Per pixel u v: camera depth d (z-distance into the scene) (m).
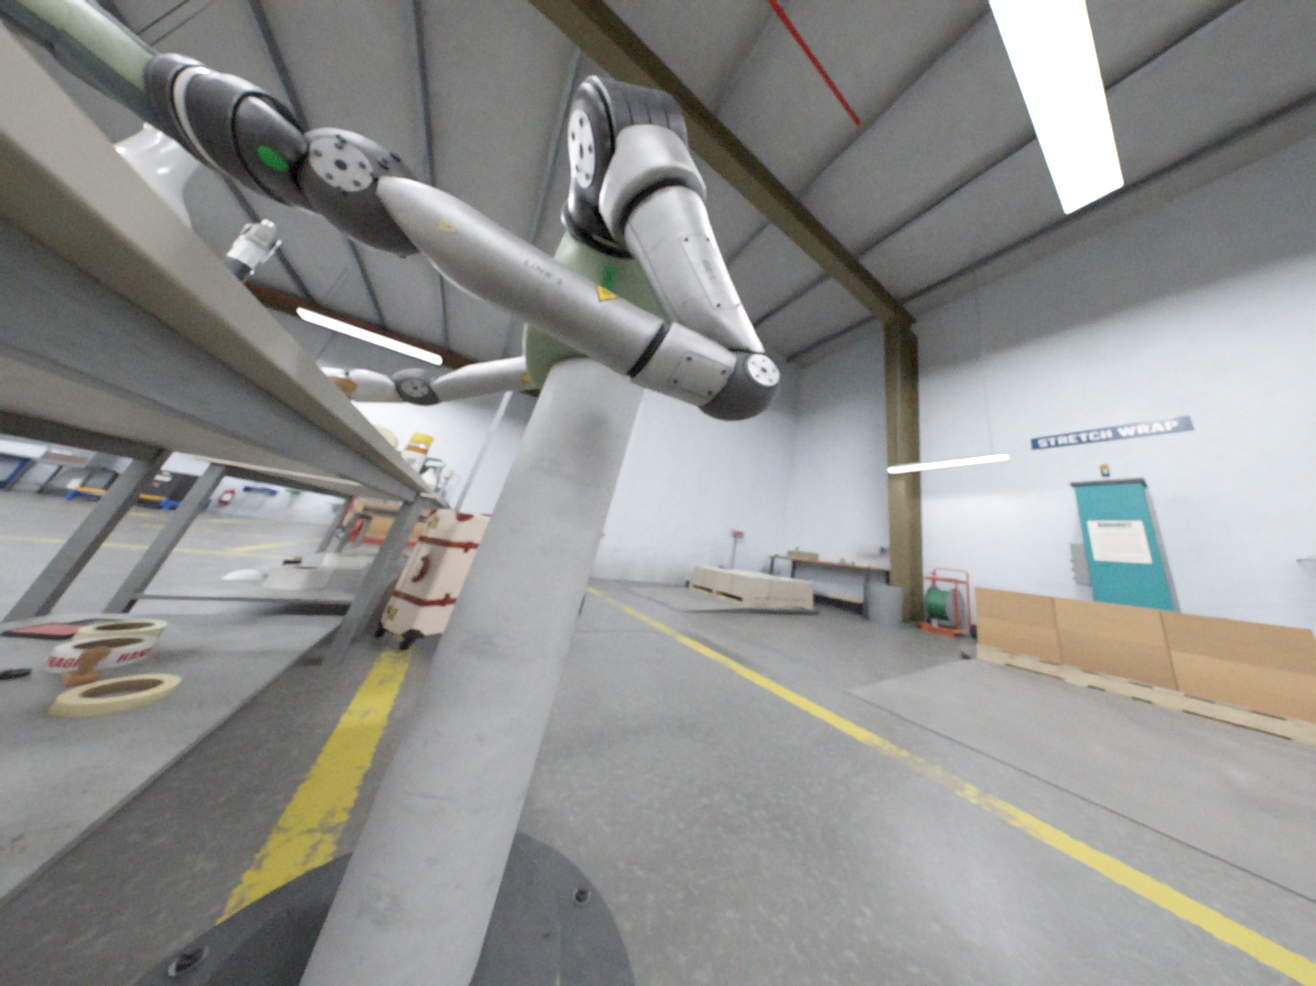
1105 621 2.008
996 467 4.390
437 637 1.478
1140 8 2.719
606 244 0.405
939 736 1.179
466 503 9.538
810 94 3.470
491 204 5.131
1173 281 3.693
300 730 0.764
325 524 7.908
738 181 3.897
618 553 4.828
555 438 0.407
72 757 0.437
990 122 3.495
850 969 0.447
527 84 3.694
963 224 4.505
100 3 3.418
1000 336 4.898
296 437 0.362
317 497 7.905
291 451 0.364
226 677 0.672
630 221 0.325
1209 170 3.634
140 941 0.380
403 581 1.411
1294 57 2.850
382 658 1.193
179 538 1.156
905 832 0.705
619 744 0.876
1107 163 2.684
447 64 3.620
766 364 0.315
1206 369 3.305
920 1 2.827
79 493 5.617
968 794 0.866
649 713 1.061
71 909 0.400
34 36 0.185
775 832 0.658
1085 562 3.115
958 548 4.415
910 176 4.054
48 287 0.143
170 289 0.158
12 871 0.308
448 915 0.282
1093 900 0.603
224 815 0.541
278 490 7.533
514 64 3.549
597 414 0.428
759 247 5.235
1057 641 2.132
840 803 0.767
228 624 0.937
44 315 0.145
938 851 0.666
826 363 7.594
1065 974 0.476
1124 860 0.711
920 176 4.040
